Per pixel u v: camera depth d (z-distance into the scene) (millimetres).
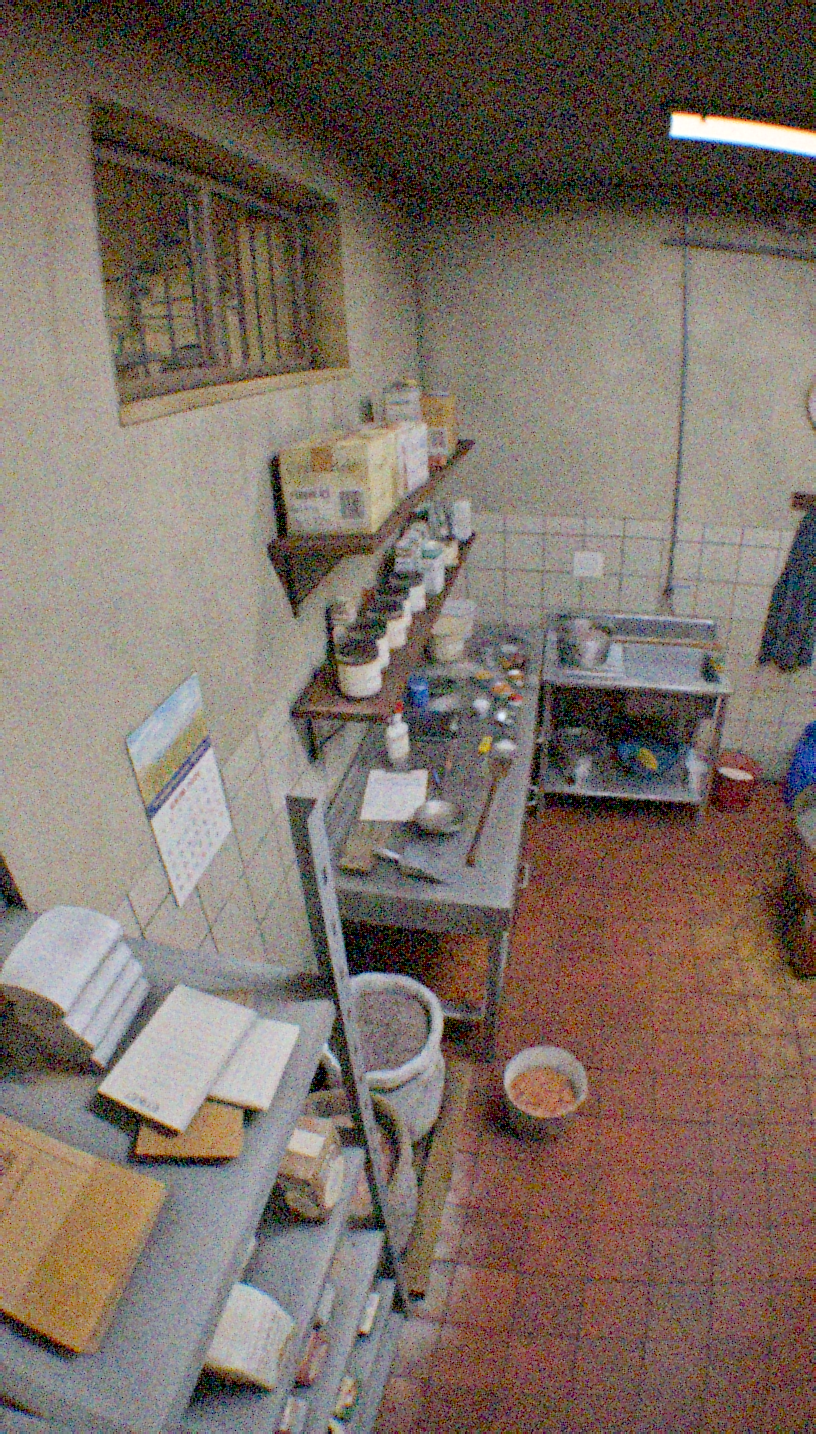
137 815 1172
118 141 981
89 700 1022
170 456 1175
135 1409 331
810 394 2655
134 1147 554
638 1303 1533
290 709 1863
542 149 1967
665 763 3598
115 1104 595
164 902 1272
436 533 2895
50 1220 461
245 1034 645
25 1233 446
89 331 899
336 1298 984
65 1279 413
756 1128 1991
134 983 681
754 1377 1218
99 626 1032
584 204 2497
